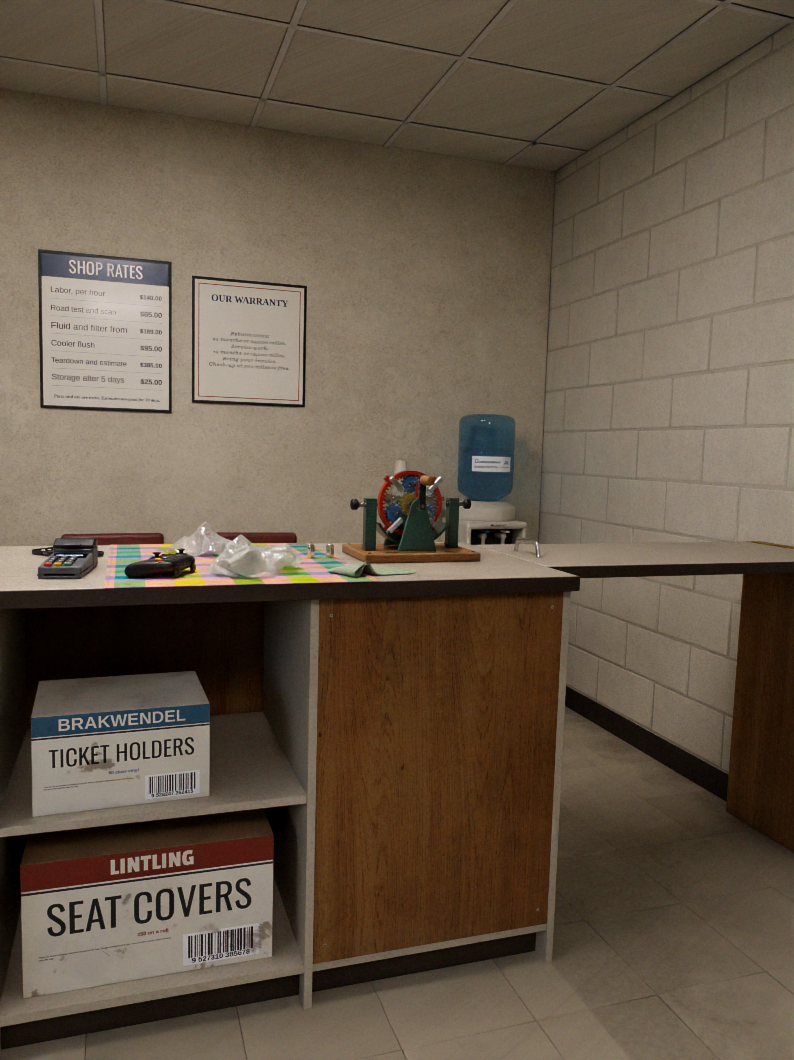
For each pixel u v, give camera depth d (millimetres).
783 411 2624
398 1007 1769
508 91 3127
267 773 1823
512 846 1873
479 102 3233
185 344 3546
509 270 3979
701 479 3003
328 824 1726
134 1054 1611
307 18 2638
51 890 1611
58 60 2973
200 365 3570
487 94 3159
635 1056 1643
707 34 2668
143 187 3427
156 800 1659
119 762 1625
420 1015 1746
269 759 1905
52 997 1623
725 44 2729
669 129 3162
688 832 2635
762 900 2239
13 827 1538
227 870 1719
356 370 3795
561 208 3945
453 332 3924
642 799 2879
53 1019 1639
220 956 1734
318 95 3211
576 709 3832
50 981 1629
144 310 3474
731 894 2268
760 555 2308
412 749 1769
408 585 1690
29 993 1619
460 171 3849
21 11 2641
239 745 1990
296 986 1796
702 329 2989
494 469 3738
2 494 3384
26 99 3258
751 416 2758
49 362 3381
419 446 3931
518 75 2993
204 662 2187
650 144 3276
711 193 2939
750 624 2682
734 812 2758
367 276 3764
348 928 1766
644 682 3336
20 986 1653
